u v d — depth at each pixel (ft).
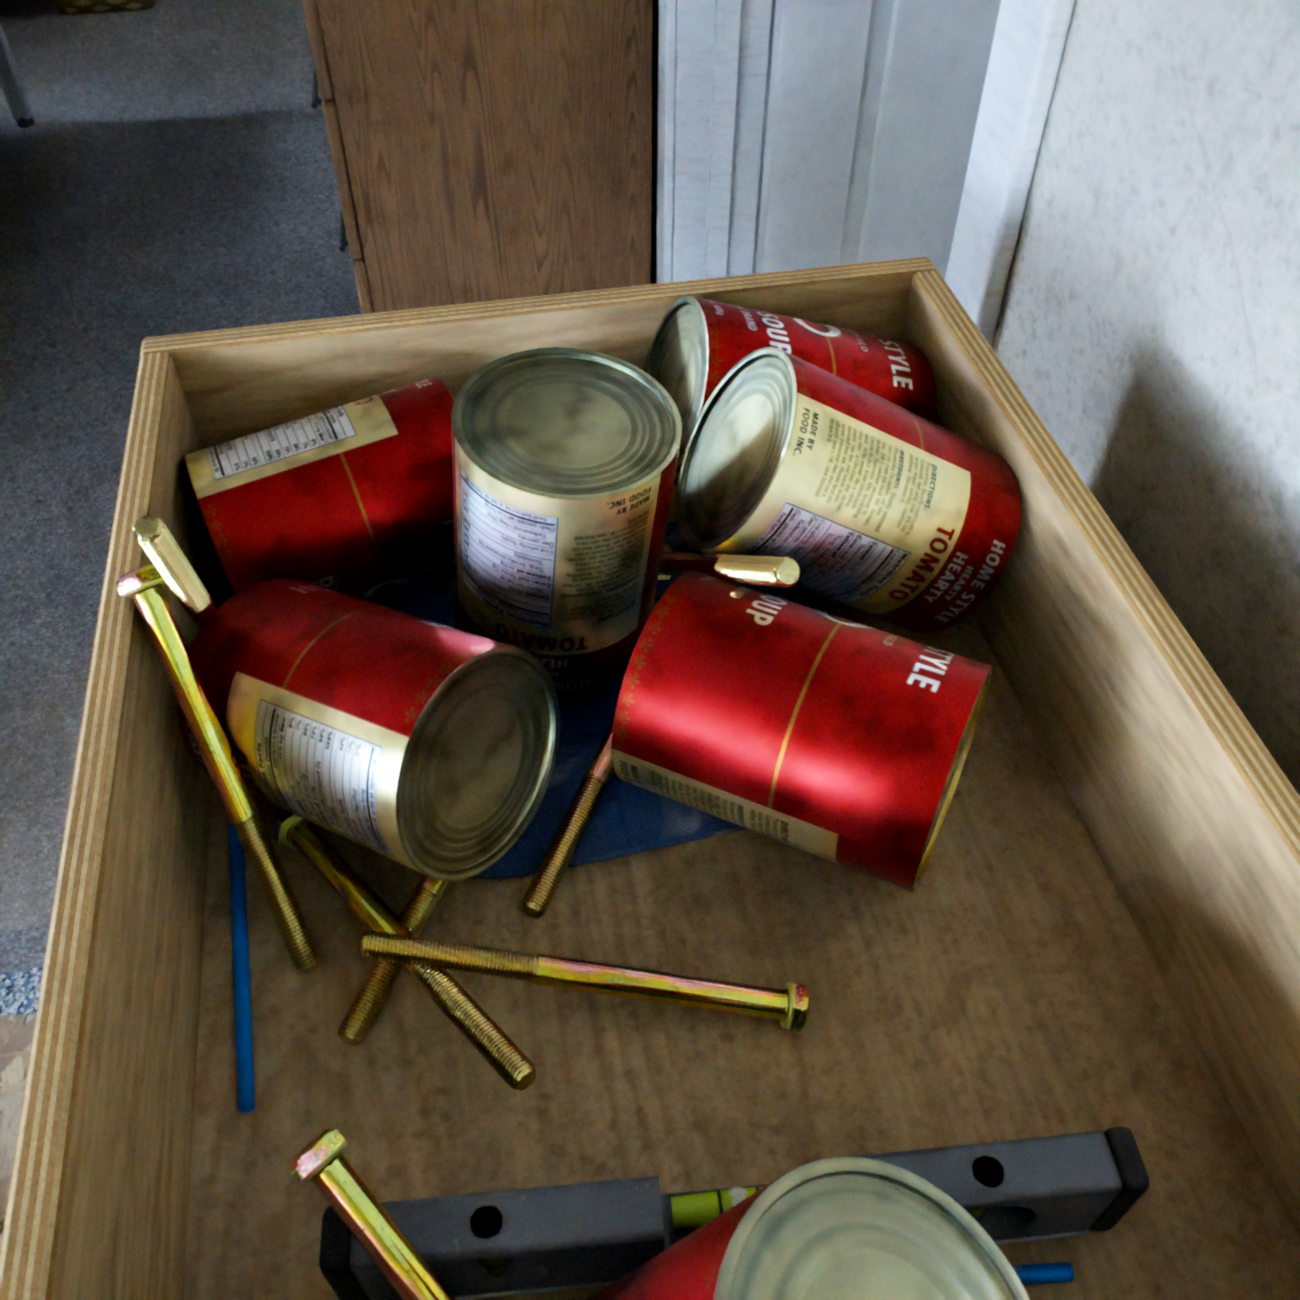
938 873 1.467
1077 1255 1.171
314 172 8.979
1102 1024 1.334
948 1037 1.324
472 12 5.062
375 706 1.240
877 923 1.420
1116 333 1.881
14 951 4.604
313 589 1.446
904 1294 0.818
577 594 1.428
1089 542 1.405
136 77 10.178
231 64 10.354
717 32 4.949
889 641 1.319
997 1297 0.846
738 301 1.790
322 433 1.610
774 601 1.371
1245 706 1.665
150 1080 1.150
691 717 1.301
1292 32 1.408
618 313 1.766
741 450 1.492
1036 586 1.553
